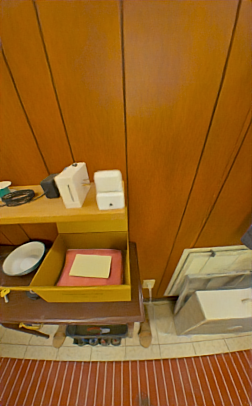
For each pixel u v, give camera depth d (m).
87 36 0.184
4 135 0.266
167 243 0.512
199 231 0.472
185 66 0.207
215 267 0.623
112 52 0.197
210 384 0.585
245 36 0.181
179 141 0.283
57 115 0.249
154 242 0.506
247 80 0.216
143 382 0.613
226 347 0.705
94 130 0.267
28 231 0.455
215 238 0.501
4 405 0.534
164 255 0.566
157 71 0.212
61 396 0.575
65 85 0.221
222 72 0.211
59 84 0.220
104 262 0.371
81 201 0.235
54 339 0.770
